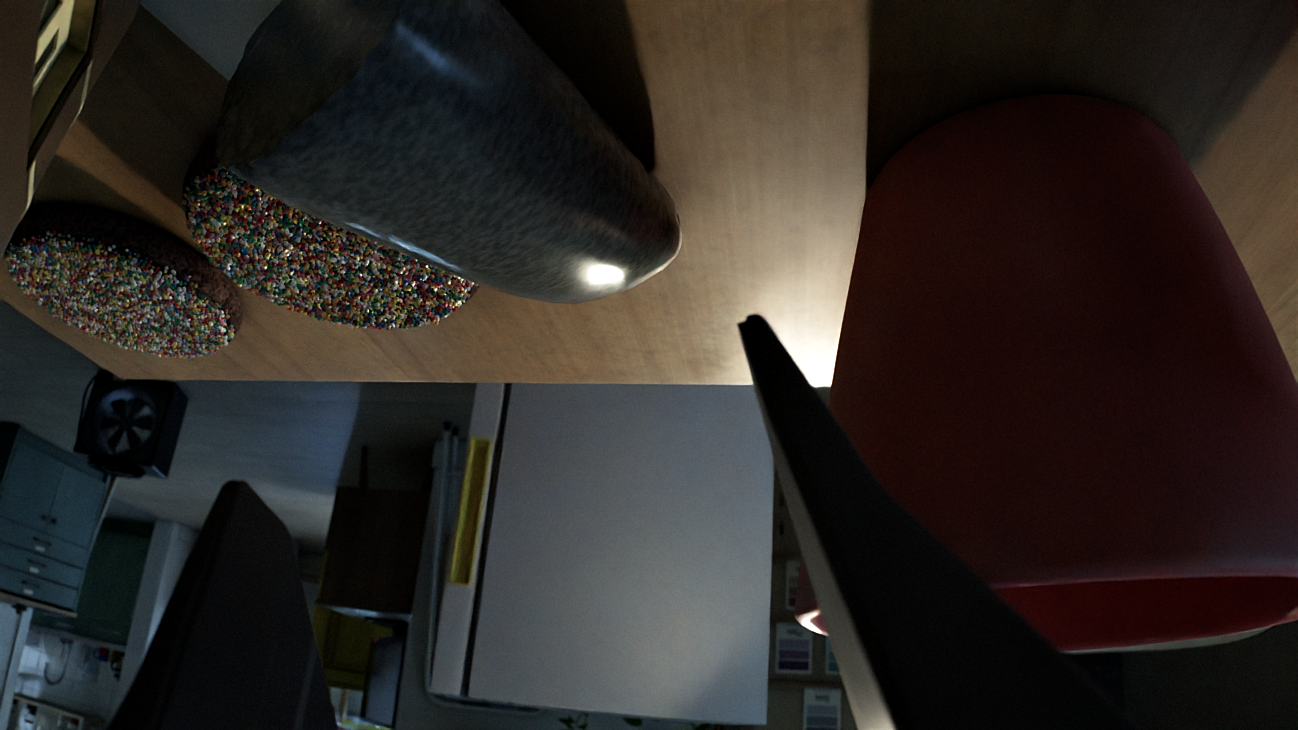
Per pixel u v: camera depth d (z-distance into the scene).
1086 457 0.104
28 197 0.112
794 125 0.165
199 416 2.805
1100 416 0.106
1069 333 0.115
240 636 0.085
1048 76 0.143
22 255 0.213
